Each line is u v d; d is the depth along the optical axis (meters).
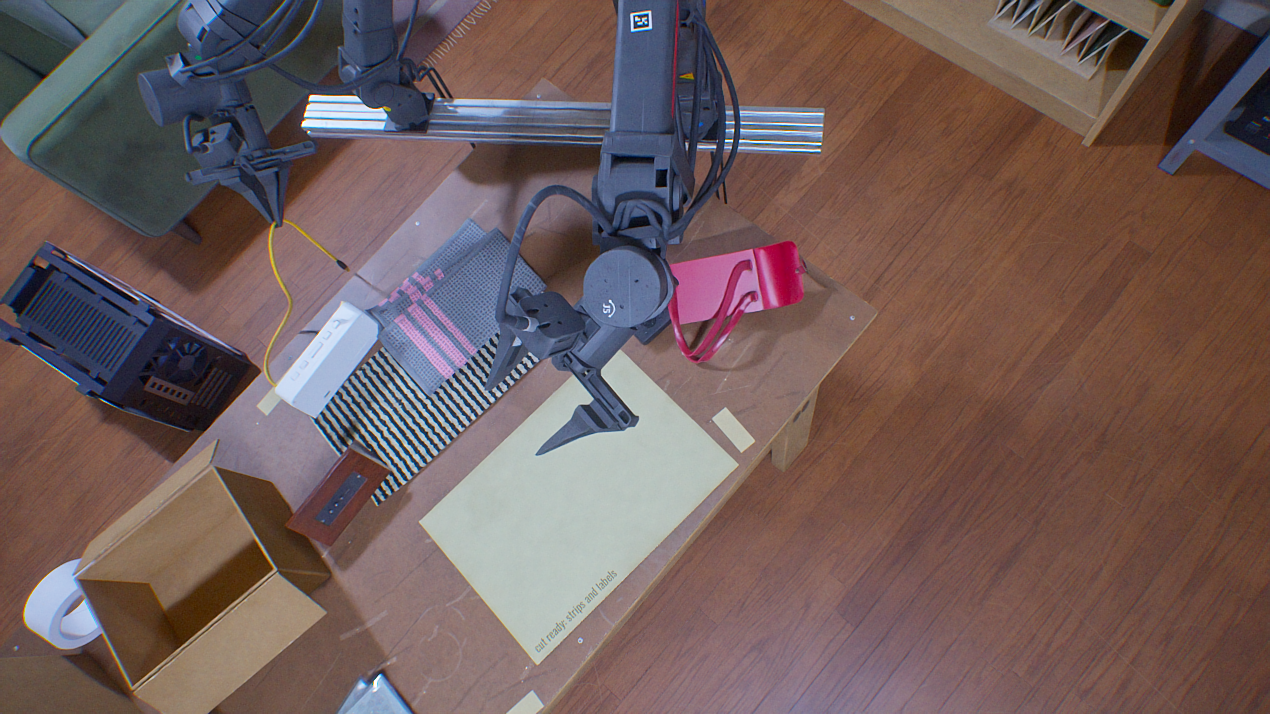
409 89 1.176
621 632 1.853
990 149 2.056
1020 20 1.980
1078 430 1.826
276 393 1.119
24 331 1.919
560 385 1.131
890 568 1.804
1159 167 1.970
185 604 1.119
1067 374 1.866
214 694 0.996
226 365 2.103
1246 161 1.793
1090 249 1.942
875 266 2.013
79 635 1.090
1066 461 1.811
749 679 1.782
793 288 1.089
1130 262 1.918
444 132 1.251
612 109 0.700
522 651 1.034
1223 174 1.945
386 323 1.189
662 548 1.045
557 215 1.210
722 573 1.856
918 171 2.069
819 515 1.860
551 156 1.242
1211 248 1.898
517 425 1.124
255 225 2.339
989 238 1.989
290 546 1.057
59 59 1.852
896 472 1.862
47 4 1.970
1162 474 1.773
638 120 0.691
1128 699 1.659
